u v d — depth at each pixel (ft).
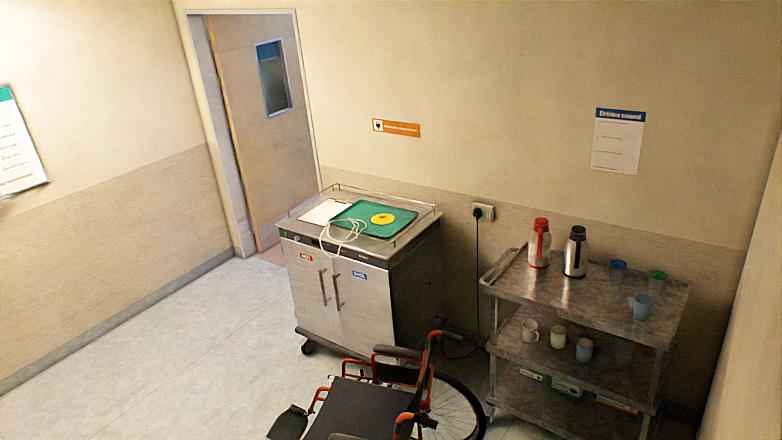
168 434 9.757
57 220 11.187
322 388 8.666
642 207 8.016
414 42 9.070
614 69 7.419
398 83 9.619
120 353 11.919
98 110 11.418
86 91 11.135
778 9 6.129
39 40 10.232
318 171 11.833
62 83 10.723
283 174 15.542
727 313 7.955
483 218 9.691
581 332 8.900
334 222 9.754
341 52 10.070
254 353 11.579
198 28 12.488
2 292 10.603
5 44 9.793
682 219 7.752
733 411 3.648
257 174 14.709
